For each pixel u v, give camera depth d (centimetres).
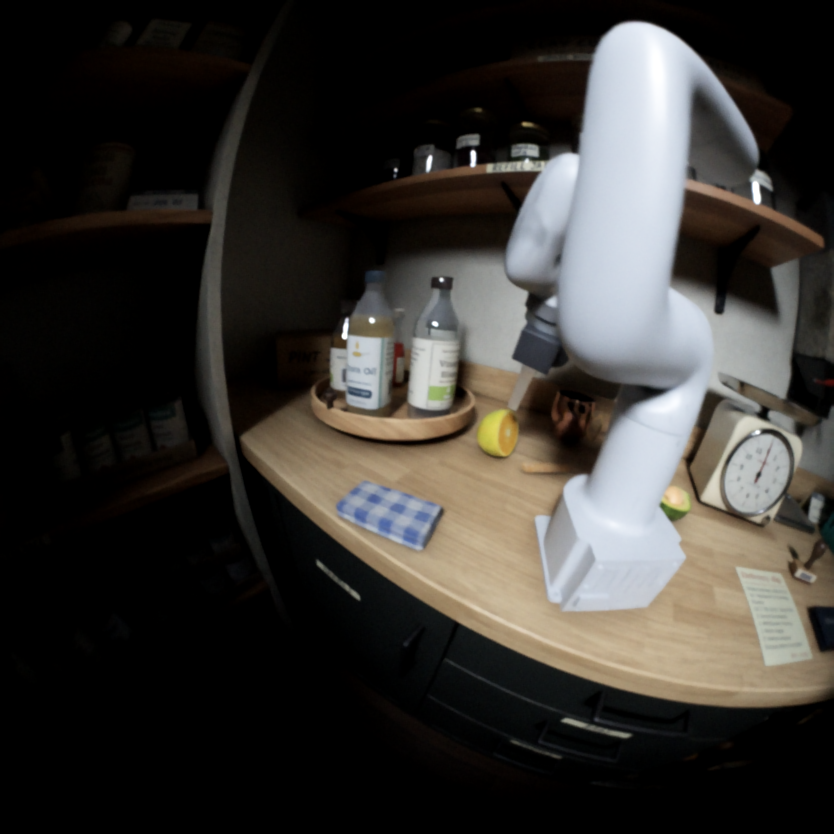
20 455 19.1
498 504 36.1
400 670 31.4
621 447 20.6
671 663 12.2
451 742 49.3
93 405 31.7
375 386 46.2
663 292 10.7
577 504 24.7
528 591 23.1
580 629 18.4
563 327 16.2
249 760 30.6
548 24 21.9
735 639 10.8
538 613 20.6
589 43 18.1
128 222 19.4
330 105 62.0
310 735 46.3
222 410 40.9
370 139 66.5
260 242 68.8
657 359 13.3
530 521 33.0
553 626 19.1
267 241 70.5
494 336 75.6
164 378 49.5
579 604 19.4
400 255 86.0
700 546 25.1
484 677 27.3
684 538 27.3
